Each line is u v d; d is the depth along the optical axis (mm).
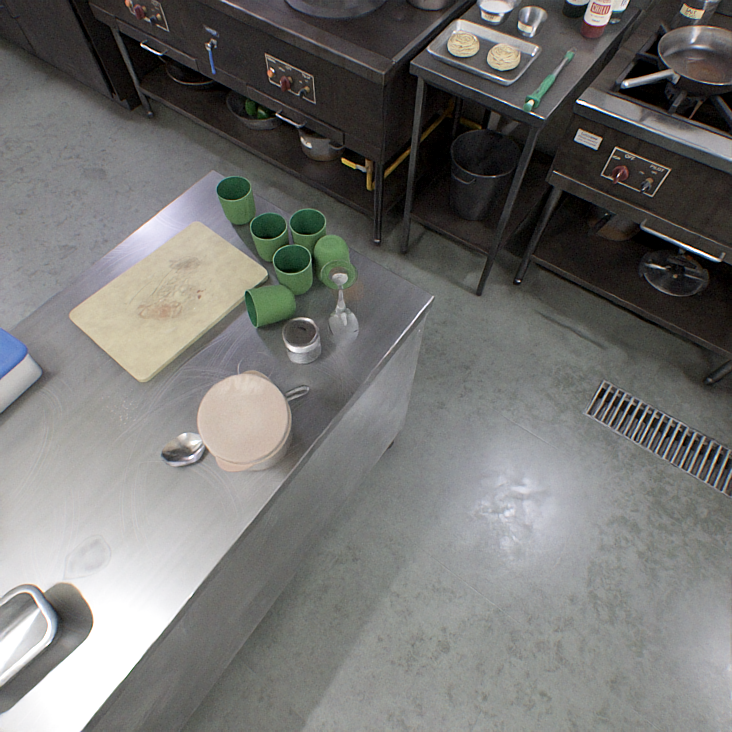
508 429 1927
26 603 804
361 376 1017
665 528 1754
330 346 1051
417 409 1967
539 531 1748
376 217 2204
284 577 1454
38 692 768
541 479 1835
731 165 1353
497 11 1632
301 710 1509
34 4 2481
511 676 1548
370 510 1783
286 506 1056
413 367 1381
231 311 1094
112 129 2759
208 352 1045
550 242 2097
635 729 1489
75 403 992
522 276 2192
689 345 2101
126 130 2756
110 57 2559
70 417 978
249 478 919
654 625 1614
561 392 2000
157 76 2670
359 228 2418
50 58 2790
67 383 1012
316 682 1542
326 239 1072
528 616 1625
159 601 824
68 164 2629
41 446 950
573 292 2232
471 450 1887
